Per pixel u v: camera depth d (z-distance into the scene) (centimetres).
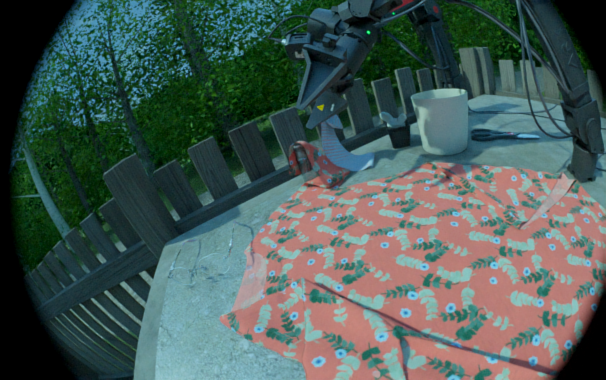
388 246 25.8
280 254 31.2
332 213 36.3
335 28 27.7
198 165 53.7
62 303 36.4
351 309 18.6
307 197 44.0
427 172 37.3
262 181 58.8
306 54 23.6
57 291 37.3
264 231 38.1
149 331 22.3
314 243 31.1
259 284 27.0
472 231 22.1
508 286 14.1
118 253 49.6
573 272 9.6
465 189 29.1
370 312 17.7
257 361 17.0
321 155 47.3
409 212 29.8
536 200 19.9
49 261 34.5
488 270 16.8
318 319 19.4
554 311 8.7
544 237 15.3
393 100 70.6
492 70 72.3
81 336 45.3
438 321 15.1
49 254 34.4
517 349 8.7
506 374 7.1
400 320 16.9
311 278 25.4
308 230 34.3
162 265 38.5
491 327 11.9
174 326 22.8
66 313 40.2
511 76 64.2
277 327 19.6
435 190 31.9
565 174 20.1
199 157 53.1
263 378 15.1
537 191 21.0
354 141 65.6
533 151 29.4
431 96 44.6
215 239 41.4
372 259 24.9
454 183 31.5
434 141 40.6
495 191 25.5
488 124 47.6
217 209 56.0
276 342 17.4
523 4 10.5
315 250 29.7
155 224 45.4
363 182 42.5
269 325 19.9
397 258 23.6
